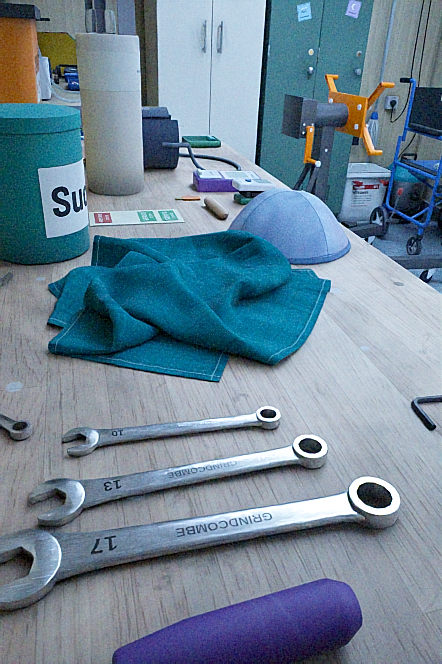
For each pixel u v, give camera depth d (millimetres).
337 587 216
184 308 441
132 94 761
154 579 246
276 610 206
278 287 524
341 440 337
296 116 2315
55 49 1994
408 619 234
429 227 3666
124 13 1152
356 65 3038
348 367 413
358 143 3730
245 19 2780
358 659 218
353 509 277
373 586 247
